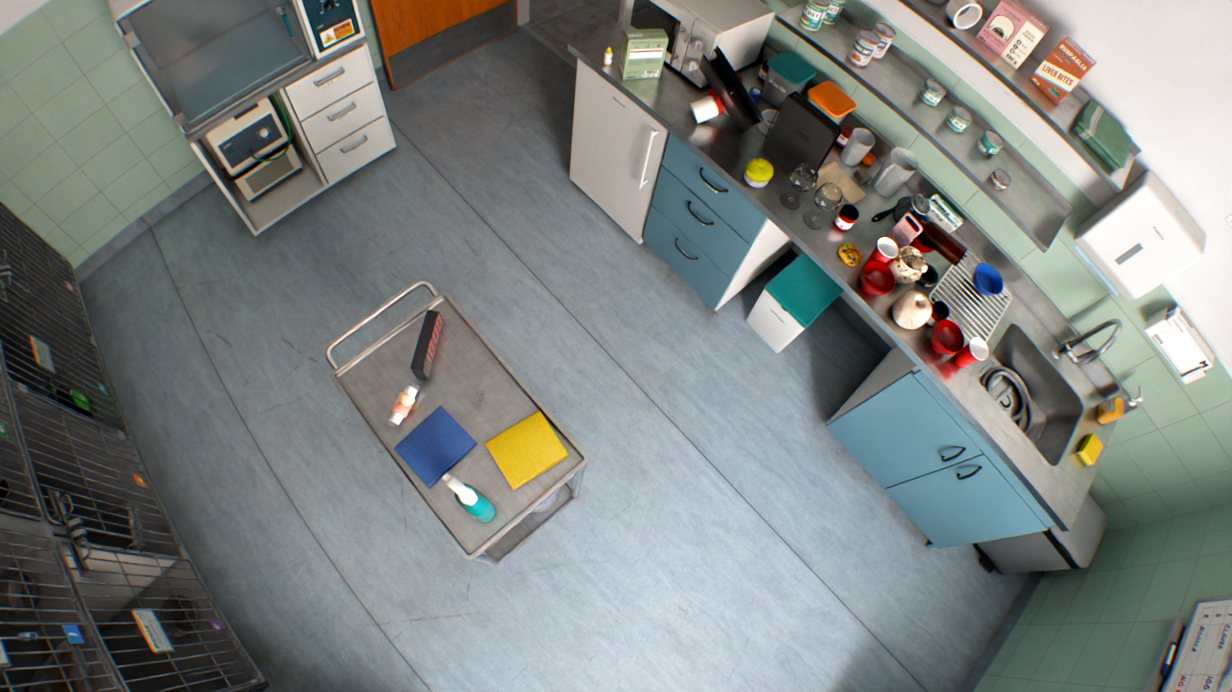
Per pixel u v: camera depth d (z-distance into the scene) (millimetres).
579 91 2256
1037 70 1219
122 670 1550
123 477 1838
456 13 2854
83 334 2024
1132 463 1798
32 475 1150
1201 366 1312
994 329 1785
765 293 2397
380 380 1529
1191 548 1507
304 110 2162
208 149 2436
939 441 1869
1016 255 1794
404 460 1448
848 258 1776
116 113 1884
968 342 1744
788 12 1685
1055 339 1818
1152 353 1514
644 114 2042
